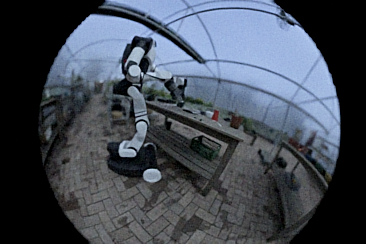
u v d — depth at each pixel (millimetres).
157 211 541
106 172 674
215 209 658
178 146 1291
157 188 790
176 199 723
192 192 852
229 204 719
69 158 392
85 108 2135
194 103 5308
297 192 408
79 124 1116
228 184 1032
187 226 458
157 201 643
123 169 696
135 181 768
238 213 586
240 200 763
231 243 251
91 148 831
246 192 886
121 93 604
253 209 598
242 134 648
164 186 843
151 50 494
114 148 727
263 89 2213
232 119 800
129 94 610
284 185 657
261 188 931
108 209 330
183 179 1012
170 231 383
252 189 930
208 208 668
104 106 3075
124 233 210
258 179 1142
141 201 581
